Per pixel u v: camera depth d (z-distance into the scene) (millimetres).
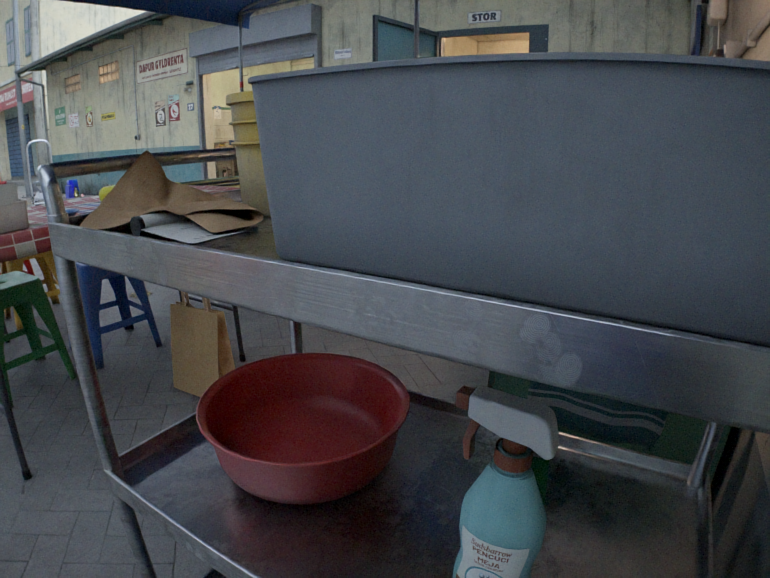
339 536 546
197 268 360
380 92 300
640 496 591
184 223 541
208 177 7110
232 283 342
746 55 1042
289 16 5350
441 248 316
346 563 507
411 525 564
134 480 623
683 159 222
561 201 265
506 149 271
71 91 8905
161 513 539
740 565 518
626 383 214
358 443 722
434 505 598
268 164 371
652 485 610
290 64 10050
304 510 588
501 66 255
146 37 7094
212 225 508
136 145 7918
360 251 352
